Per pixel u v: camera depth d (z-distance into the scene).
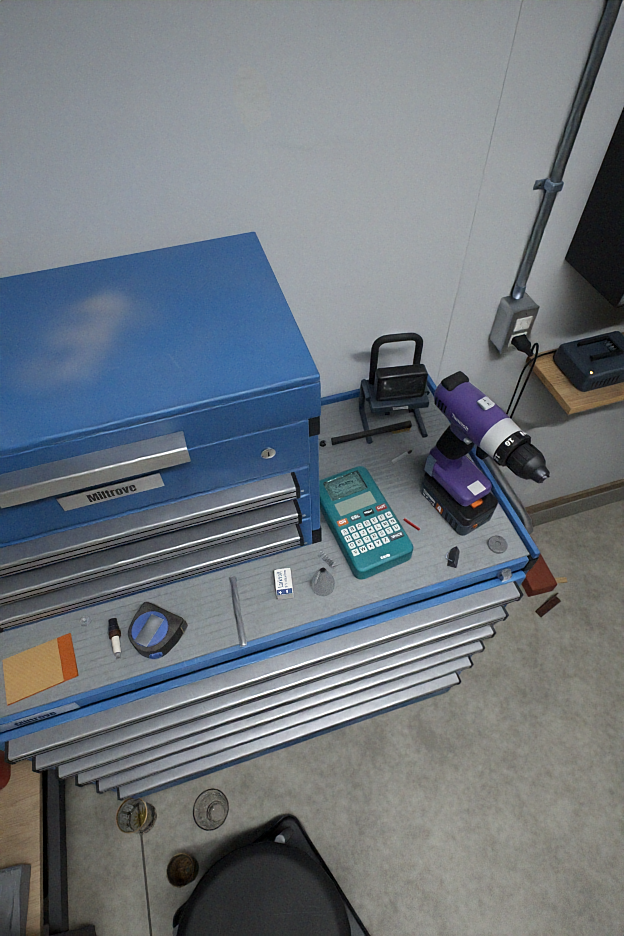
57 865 1.270
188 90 0.648
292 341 0.629
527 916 1.354
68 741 0.784
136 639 0.787
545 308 1.134
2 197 0.677
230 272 0.712
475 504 0.894
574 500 1.944
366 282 0.944
